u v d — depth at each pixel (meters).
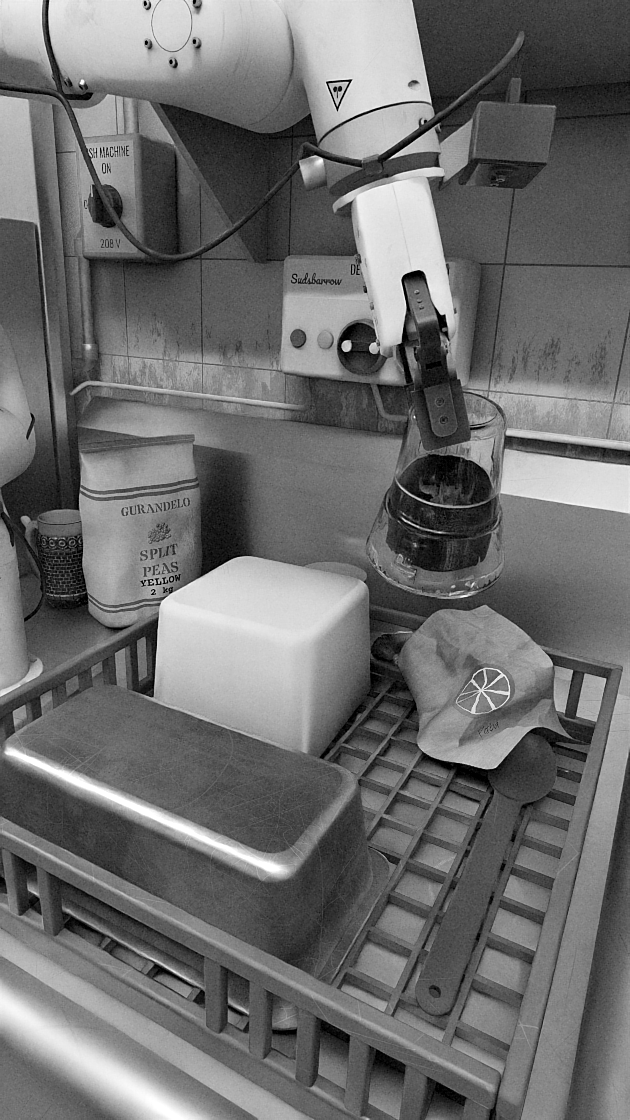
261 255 0.980
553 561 0.876
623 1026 0.401
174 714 0.601
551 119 0.412
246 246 0.945
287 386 1.042
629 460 0.851
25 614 1.029
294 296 0.898
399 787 0.677
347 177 0.435
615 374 0.832
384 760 0.717
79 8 0.415
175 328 1.106
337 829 0.496
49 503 1.182
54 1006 0.398
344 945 0.507
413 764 0.712
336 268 0.862
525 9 0.574
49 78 0.495
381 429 0.992
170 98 0.421
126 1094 0.359
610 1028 0.400
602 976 0.437
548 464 0.878
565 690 0.889
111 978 0.468
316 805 0.500
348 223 0.930
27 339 1.079
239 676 0.696
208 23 0.390
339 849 0.502
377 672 0.884
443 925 0.515
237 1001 0.463
